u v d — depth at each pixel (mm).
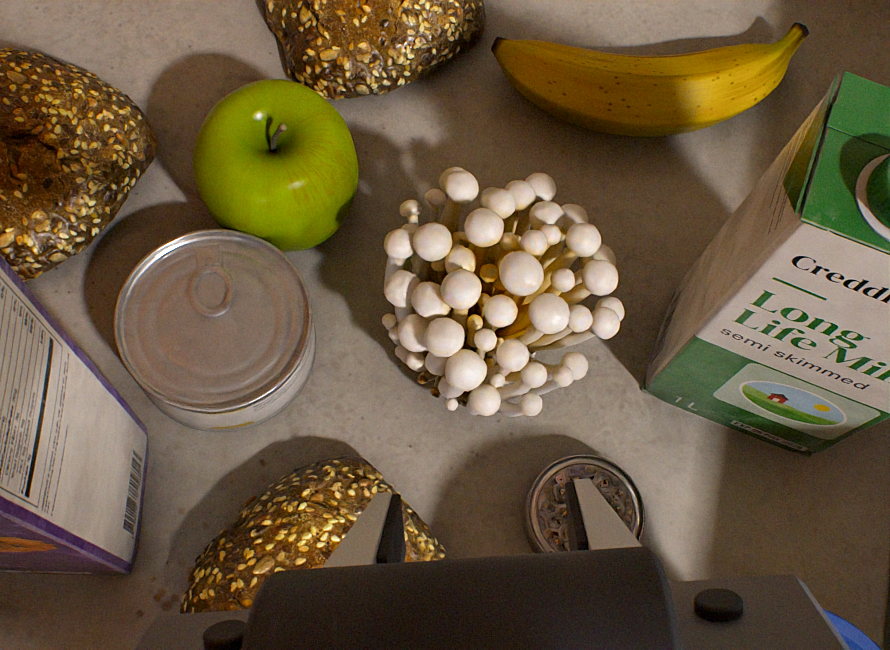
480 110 531
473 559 116
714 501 475
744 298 364
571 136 531
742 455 483
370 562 183
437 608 105
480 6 526
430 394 479
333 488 428
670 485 475
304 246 475
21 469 292
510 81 524
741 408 457
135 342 438
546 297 406
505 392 440
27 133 459
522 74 510
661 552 465
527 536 458
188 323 443
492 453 472
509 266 404
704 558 466
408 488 463
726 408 464
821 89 555
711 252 435
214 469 458
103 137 471
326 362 479
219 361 439
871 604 466
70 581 437
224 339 442
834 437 450
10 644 427
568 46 519
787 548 471
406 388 479
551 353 491
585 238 420
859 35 569
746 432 483
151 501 451
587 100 505
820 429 446
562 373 424
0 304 270
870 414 413
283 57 530
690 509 472
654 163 530
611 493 453
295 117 447
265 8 539
